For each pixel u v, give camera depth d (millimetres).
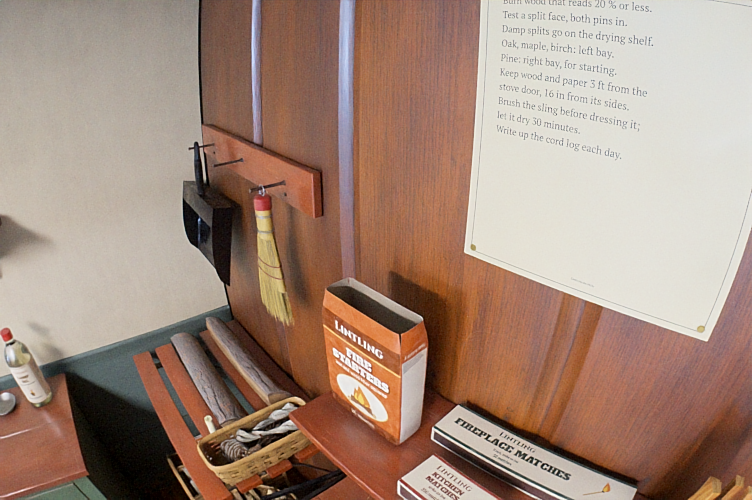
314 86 638
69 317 820
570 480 358
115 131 889
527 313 433
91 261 874
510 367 462
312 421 491
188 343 992
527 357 442
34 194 725
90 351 869
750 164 246
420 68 481
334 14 574
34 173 719
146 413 1025
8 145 650
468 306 494
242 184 921
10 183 666
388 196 561
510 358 460
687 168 288
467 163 458
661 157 304
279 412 795
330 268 705
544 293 414
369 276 627
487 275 465
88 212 857
